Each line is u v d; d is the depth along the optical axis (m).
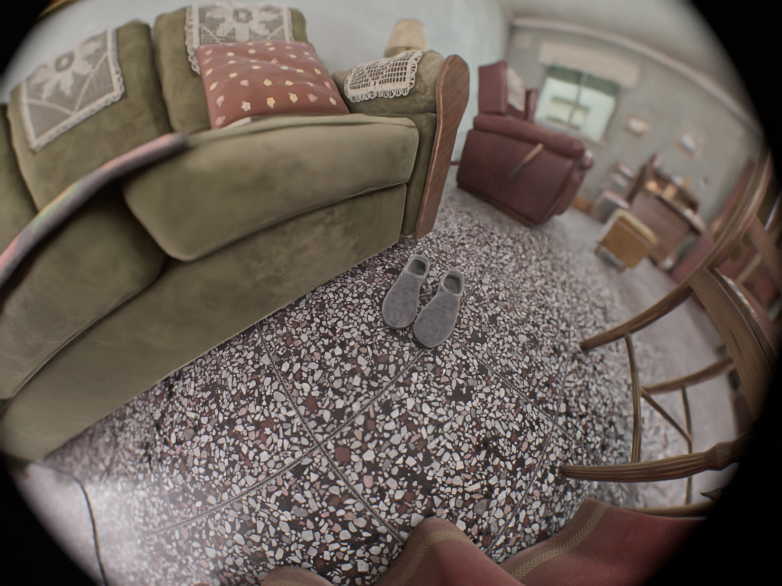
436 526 0.116
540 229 0.917
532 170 0.726
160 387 0.242
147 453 0.126
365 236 0.432
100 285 0.080
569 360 0.327
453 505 0.156
